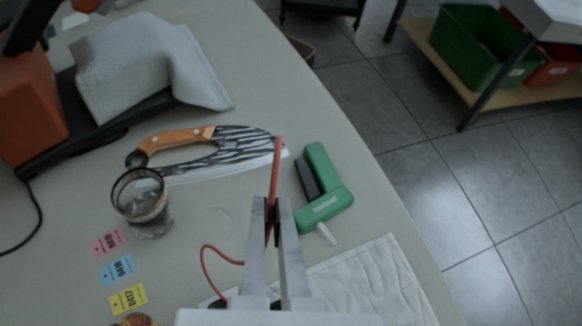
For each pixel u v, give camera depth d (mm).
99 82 462
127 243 538
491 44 1509
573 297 1540
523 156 1659
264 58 620
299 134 592
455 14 1360
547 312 1510
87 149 553
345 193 550
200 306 511
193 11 637
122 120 534
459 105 1674
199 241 546
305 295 162
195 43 609
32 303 510
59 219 536
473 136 1642
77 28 614
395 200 584
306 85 613
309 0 1560
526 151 1669
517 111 1724
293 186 573
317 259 556
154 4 637
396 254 565
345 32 1707
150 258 537
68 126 523
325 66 1640
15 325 502
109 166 557
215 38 623
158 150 564
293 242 191
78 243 532
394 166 1559
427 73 1698
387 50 1705
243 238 552
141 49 465
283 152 580
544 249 1567
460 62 1415
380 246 565
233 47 621
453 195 1562
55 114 455
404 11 1804
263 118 592
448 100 1672
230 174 569
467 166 1601
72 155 551
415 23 1552
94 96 476
